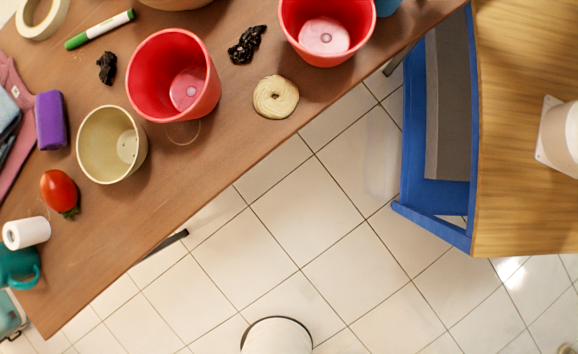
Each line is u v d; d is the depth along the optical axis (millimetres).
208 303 1203
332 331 1172
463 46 857
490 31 480
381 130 1132
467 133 867
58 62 446
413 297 1144
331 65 384
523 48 475
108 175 398
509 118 484
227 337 1204
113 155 429
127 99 438
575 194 477
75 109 445
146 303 1225
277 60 420
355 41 382
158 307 1221
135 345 1240
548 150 461
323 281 1167
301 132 1153
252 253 1182
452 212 991
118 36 436
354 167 1144
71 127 447
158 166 437
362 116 1135
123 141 436
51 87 448
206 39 426
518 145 485
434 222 702
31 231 410
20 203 462
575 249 480
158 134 436
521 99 481
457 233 574
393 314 1152
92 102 443
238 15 421
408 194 987
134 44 434
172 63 400
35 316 470
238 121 427
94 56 440
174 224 439
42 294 466
